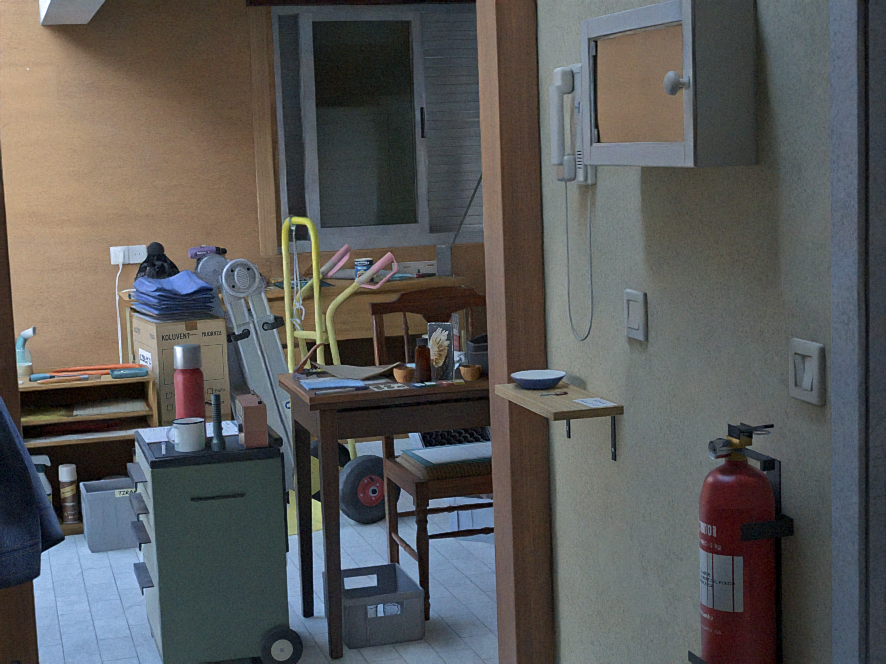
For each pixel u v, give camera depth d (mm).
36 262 7217
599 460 2876
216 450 4132
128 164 7285
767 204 2181
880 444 1973
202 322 5984
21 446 2068
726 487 2163
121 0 7190
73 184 7224
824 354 2059
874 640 2004
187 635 4139
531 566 3149
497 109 3024
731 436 2184
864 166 1927
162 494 4076
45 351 7275
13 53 7081
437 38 7801
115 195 7285
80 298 7293
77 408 5866
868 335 1952
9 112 7106
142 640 4517
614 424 2787
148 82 7268
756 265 2226
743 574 2166
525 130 3038
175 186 7359
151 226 7349
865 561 1994
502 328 3094
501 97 3016
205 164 7388
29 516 2032
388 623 4387
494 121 3048
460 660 4244
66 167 7206
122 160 7275
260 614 4190
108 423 5894
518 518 3128
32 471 2068
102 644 4494
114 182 7276
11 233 7170
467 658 4258
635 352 2675
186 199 7381
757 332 2238
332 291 7172
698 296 2418
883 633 2007
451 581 4998
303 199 7701
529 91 3031
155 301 5921
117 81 7227
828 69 1998
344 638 4389
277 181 7496
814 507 2115
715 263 2353
